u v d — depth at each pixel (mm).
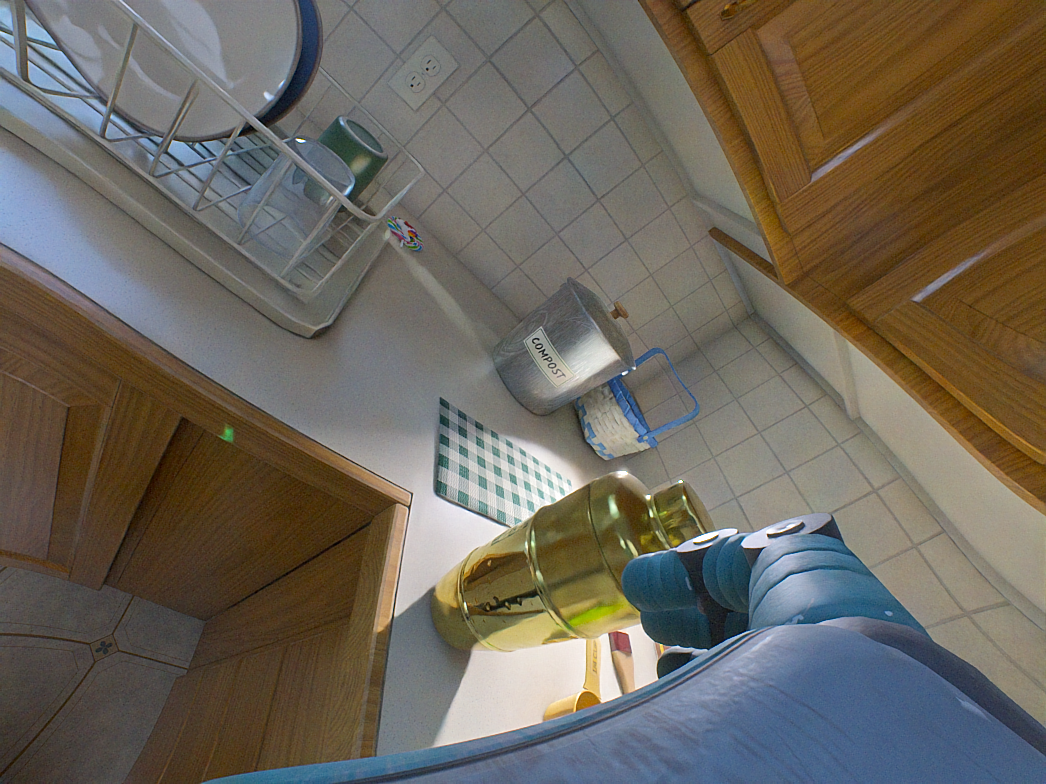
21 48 189
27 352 223
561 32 551
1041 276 299
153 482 365
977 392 294
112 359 211
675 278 869
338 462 299
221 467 351
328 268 420
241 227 339
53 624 543
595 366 586
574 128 656
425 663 254
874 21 321
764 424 762
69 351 226
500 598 235
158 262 251
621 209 760
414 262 626
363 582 283
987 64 346
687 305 918
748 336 917
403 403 406
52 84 234
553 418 726
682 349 1007
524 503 477
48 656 522
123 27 231
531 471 536
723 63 358
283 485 373
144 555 486
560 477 599
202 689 444
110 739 523
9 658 496
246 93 279
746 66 358
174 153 307
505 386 636
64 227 199
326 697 258
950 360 327
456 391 505
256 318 307
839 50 340
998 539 341
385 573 275
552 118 643
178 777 341
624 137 668
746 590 51
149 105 255
